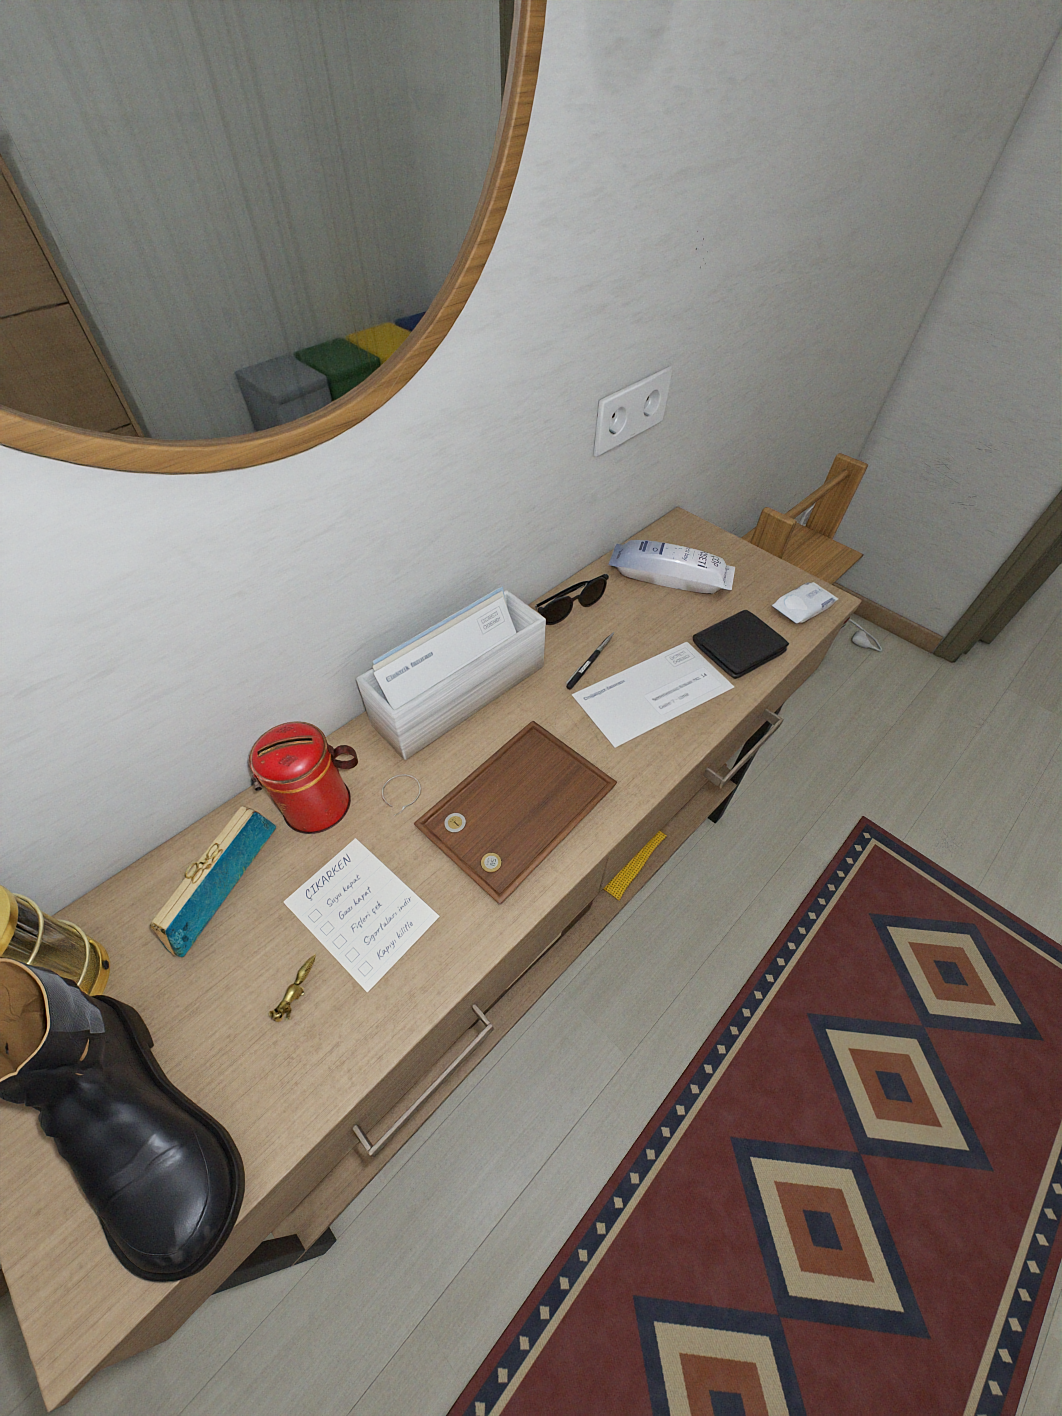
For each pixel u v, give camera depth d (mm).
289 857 720
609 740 831
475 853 717
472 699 832
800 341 1169
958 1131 1215
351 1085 576
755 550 1104
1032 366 1491
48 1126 471
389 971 641
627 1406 982
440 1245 1103
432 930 668
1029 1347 1031
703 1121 1219
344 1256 1093
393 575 752
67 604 506
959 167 1228
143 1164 492
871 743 1818
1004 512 1697
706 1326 1039
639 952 1429
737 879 1545
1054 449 1546
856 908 1496
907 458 1795
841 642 2086
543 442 809
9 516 444
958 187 1279
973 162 1261
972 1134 1212
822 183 926
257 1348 1022
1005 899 1521
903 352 1625
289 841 733
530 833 734
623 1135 1208
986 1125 1222
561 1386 994
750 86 714
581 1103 1240
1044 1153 1195
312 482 601
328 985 632
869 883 1536
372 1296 1062
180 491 518
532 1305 1052
